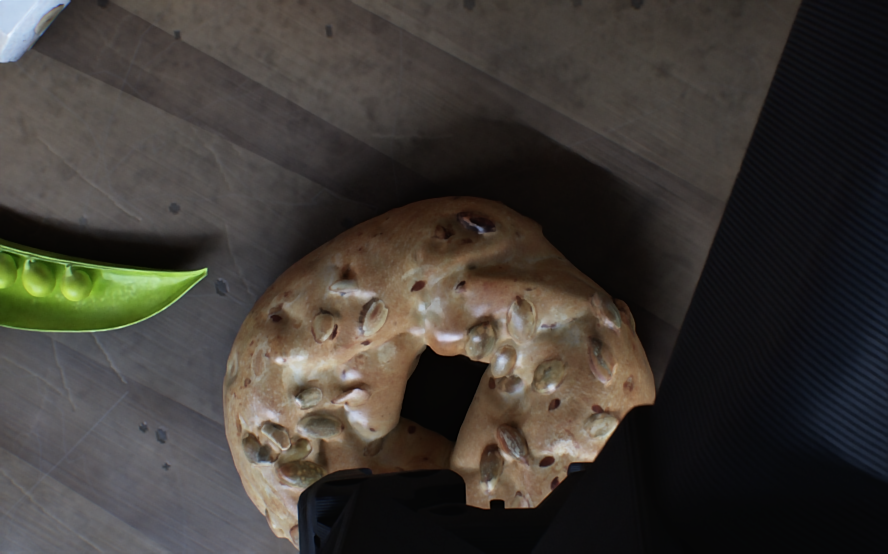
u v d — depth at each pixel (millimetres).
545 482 271
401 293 270
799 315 70
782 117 79
